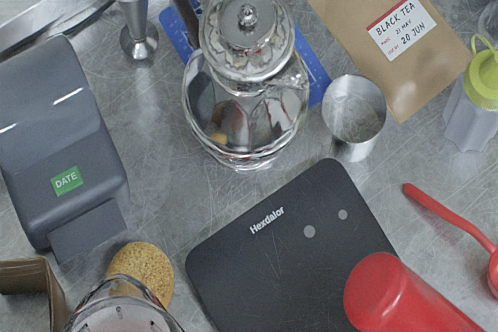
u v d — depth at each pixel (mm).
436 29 1224
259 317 1119
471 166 1201
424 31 1220
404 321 952
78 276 1153
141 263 1121
